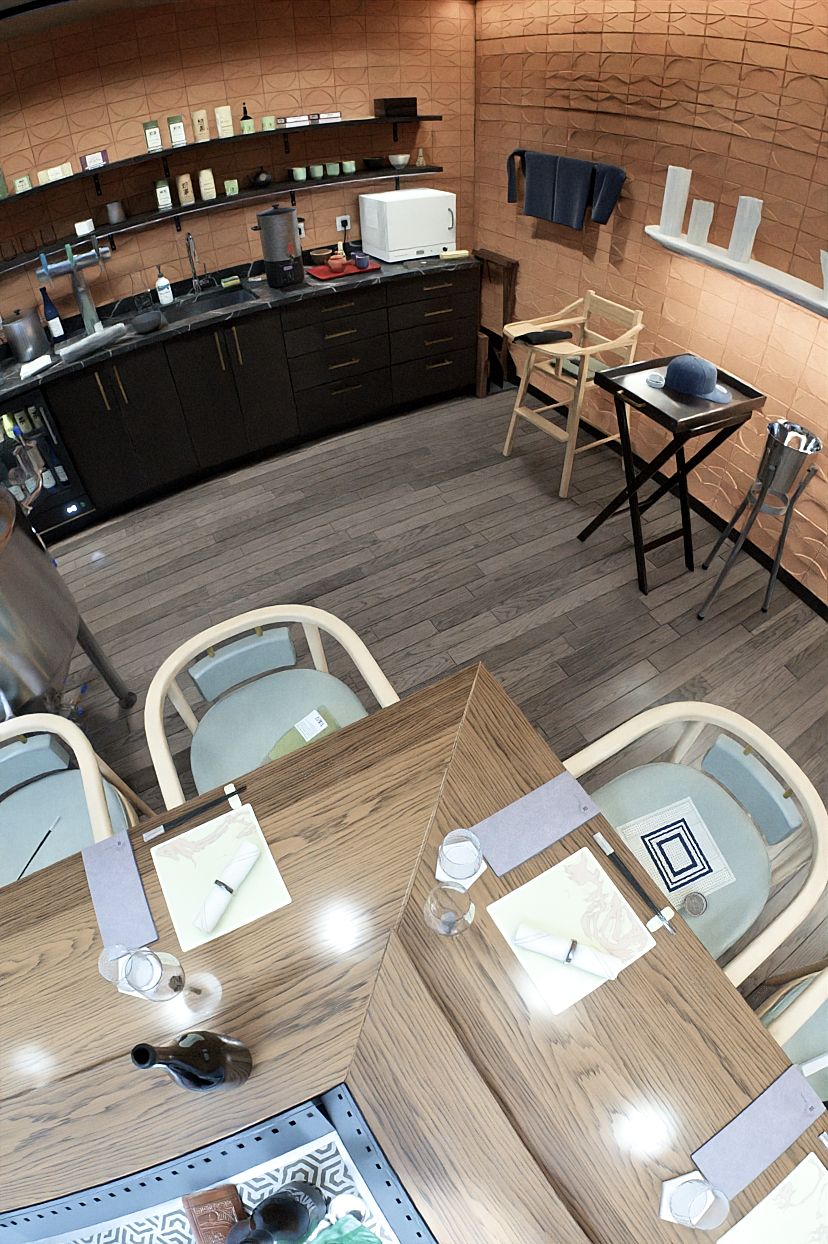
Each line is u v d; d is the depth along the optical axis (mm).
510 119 2516
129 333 2403
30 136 1761
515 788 1091
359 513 2838
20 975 844
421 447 3213
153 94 1915
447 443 3236
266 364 2756
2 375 2224
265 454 3204
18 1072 734
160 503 2974
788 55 1228
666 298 2363
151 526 2848
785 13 1116
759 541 2536
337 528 2769
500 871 984
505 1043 807
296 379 2904
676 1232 594
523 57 2173
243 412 2880
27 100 1626
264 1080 735
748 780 1275
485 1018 833
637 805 1383
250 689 1632
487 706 1209
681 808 1368
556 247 2783
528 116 2406
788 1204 583
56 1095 688
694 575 2534
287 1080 737
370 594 2483
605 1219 621
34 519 2620
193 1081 596
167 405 2628
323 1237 629
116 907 935
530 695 2143
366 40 2138
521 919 923
